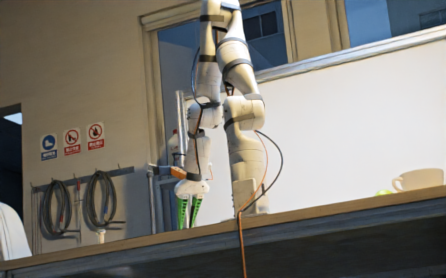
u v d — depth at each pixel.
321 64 3.365
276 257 2.476
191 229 2.030
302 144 3.358
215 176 3.482
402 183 1.951
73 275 2.437
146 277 2.636
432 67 3.219
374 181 3.204
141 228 4.400
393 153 3.200
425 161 3.144
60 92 4.833
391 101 3.252
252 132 3.461
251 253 2.355
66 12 4.951
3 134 7.991
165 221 4.439
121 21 4.769
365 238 2.273
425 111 3.189
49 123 4.814
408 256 2.708
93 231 4.519
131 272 2.496
